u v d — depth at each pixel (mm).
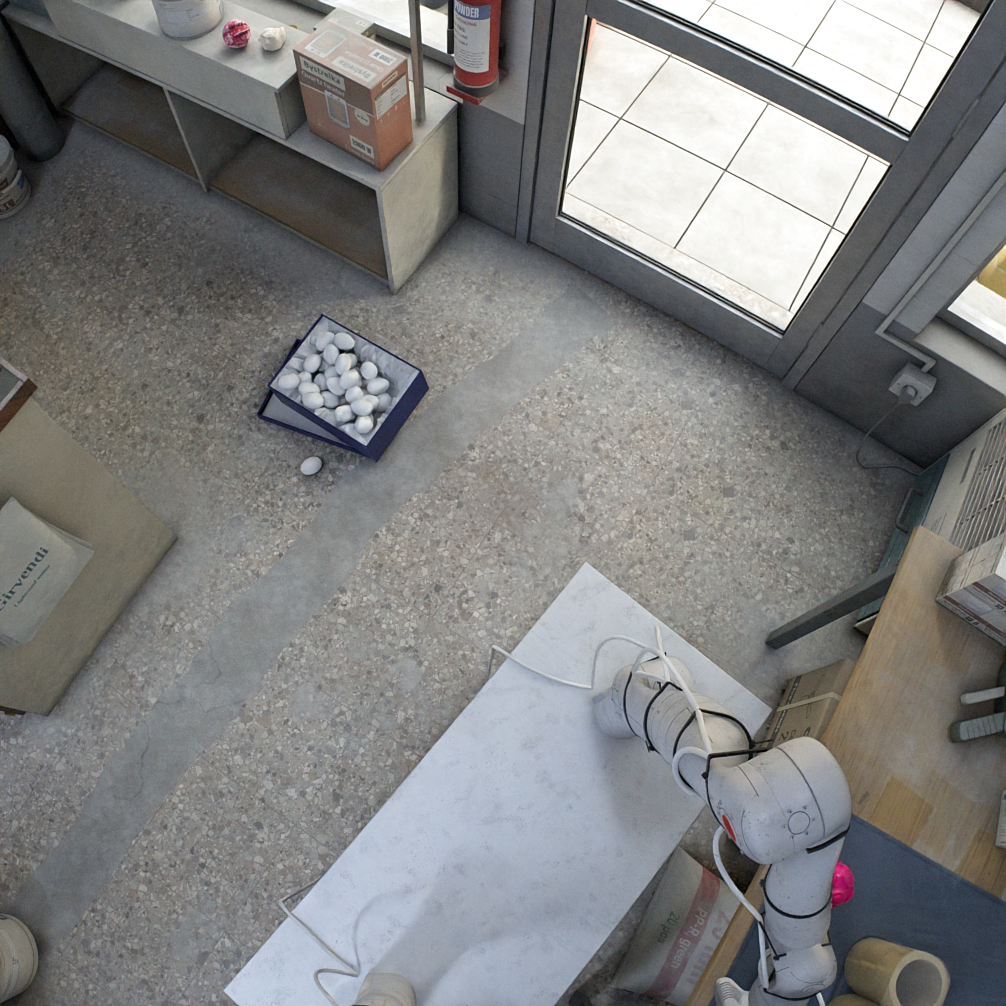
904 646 1257
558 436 2225
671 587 2084
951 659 1250
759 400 2286
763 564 2114
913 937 1094
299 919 1239
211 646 1991
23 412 1328
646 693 998
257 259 2404
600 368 2304
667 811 1319
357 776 1894
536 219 2339
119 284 2363
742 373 2316
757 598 2080
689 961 1660
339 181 2469
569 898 1266
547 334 2338
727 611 2066
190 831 1830
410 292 2375
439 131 2042
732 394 2290
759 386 2302
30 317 2315
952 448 2081
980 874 1128
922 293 1723
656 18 1548
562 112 1921
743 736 848
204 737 1911
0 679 1644
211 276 2379
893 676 1239
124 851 1804
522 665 1395
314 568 2072
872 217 1656
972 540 1577
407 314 2348
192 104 2200
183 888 1782
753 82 1550
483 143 2157
